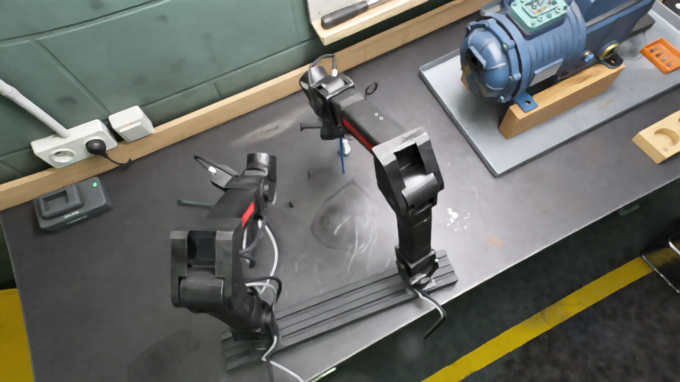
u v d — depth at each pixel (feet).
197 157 2.820
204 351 3.290
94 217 3.749
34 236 3.693
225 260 2.003
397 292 3.320
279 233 3.652
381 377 5.801
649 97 3.995
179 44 3.307
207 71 3.635
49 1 2.723
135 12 2.965
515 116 3.680
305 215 3.713
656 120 4.006
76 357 3.305
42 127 3.381
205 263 2.097
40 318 3.427
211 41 3.415
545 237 3.589
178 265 2.011
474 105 4.116
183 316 3.397
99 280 3.529
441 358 5.879
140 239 3.660
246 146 4.002
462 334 5.997
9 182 3.635
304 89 2.897
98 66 3.162
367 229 3.649
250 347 3.145
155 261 3.580
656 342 5.932
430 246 2.817
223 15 3.280
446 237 3.605
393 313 3.366
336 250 3.580
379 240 3.607
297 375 3.206
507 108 4.092
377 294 3.294
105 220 3.735
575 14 3.217
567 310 6.102
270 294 3.447
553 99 3.721
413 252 2.737
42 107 3.246
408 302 3.397
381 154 2.100
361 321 3.347
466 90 4.187
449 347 5.933
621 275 6.284
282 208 3.744
